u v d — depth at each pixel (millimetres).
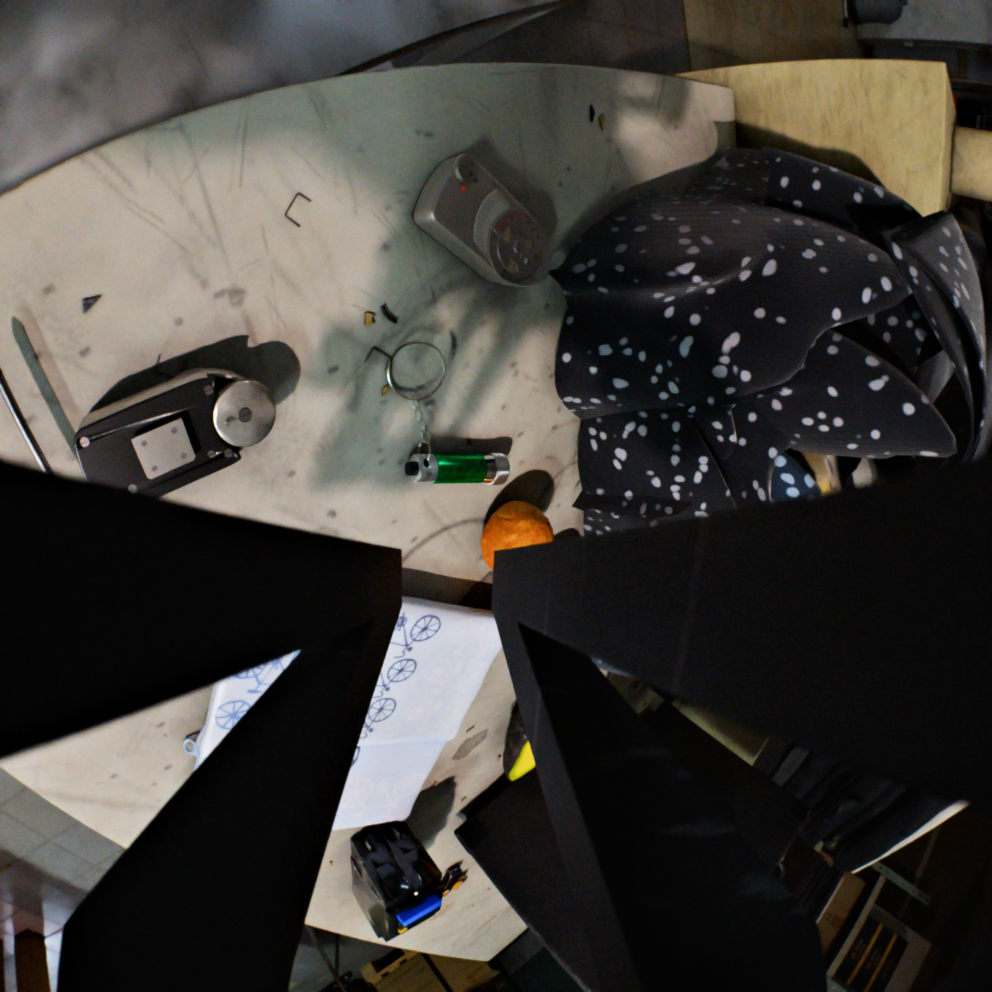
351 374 189
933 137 187
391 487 223
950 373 302
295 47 224
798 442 221
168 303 133
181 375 141
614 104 218
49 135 157
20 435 112
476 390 235
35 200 90
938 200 207
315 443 190
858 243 165
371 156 157
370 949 2208
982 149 240
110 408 124
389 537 233
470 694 298
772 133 283
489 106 177
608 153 229
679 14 1142
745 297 193
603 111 215
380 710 255
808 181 188
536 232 194
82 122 167
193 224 128
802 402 201
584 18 961
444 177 161
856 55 2295
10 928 693
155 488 136
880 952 1019
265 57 217
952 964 1058
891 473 219
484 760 383
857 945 1086
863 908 1215
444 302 204
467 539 269
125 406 123
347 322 180
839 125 238
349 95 141
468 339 220
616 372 234
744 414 230
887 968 956
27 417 112
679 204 211
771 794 488
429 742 303
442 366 217
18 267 95
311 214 153
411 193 174
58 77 144
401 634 238
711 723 753
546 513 307
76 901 861
